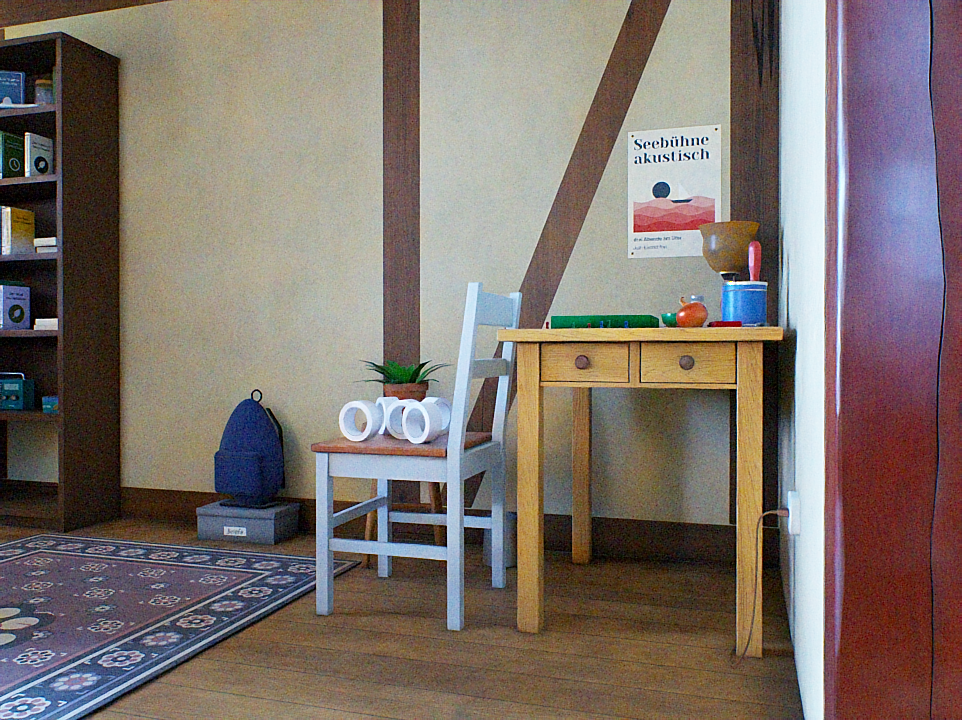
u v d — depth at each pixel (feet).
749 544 6.002
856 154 3.379
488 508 9.419
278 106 10.236
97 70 10.627
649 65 8.803
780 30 8.386
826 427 3.787
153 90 10.826
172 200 10.748
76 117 10.295
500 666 5.847
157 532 10.144
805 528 4.979
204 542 9.615
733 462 8.565
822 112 3.957
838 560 3.424
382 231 9.806
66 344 10.151
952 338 3.278
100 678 5.582
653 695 5.355
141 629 6.559
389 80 9.754
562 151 9.110
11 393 10.970
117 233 10.973
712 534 8.638
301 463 10.180
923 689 3.323
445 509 9.580
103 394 10.739
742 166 8.510
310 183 10.105
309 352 10.131
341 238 9.978
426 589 7.725
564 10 9.088
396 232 9.743
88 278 10.489
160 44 10.784
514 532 8.553
